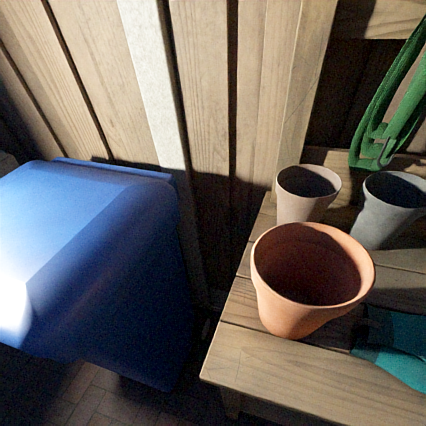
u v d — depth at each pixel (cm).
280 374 34.2
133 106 57.7
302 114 42.4
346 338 37.1
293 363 35.1
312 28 33.8
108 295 40.8
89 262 38.2
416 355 32.5
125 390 110.7
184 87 51.2
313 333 37.8
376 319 35.1
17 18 50.1
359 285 28.5
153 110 55.1
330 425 75.1
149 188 50.2
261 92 47.9
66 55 53.5
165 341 79.2
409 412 30.8
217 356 36.2
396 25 33.4
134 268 46.6
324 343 36.8
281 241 34.0
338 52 41.3
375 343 33.8
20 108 67.6
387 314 35.8
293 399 32.2
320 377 33.8
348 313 39.7
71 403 108.4
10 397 110.7
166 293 68.2
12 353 123.7
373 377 33.5
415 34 31.3
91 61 53.9
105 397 109.2
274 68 44.3
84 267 37.6
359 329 37.8
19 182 52.2
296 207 42.9
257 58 45.1
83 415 105.0
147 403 106.9
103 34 47.9
